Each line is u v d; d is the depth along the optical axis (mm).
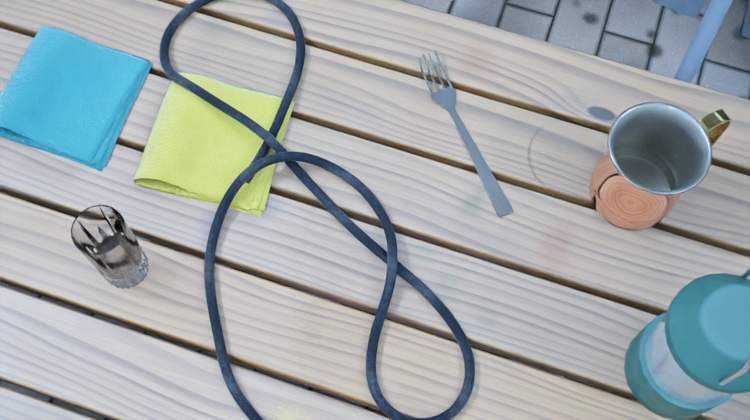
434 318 851
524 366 836
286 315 851
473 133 924
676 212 893
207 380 828
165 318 849
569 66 954
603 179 854
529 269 875
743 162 914
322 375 831
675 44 1832
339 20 972
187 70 948
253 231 882
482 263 872
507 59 956
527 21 1849
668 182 902
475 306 856
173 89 926
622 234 884
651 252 877
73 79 933
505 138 922
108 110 924
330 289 861
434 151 916
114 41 961
